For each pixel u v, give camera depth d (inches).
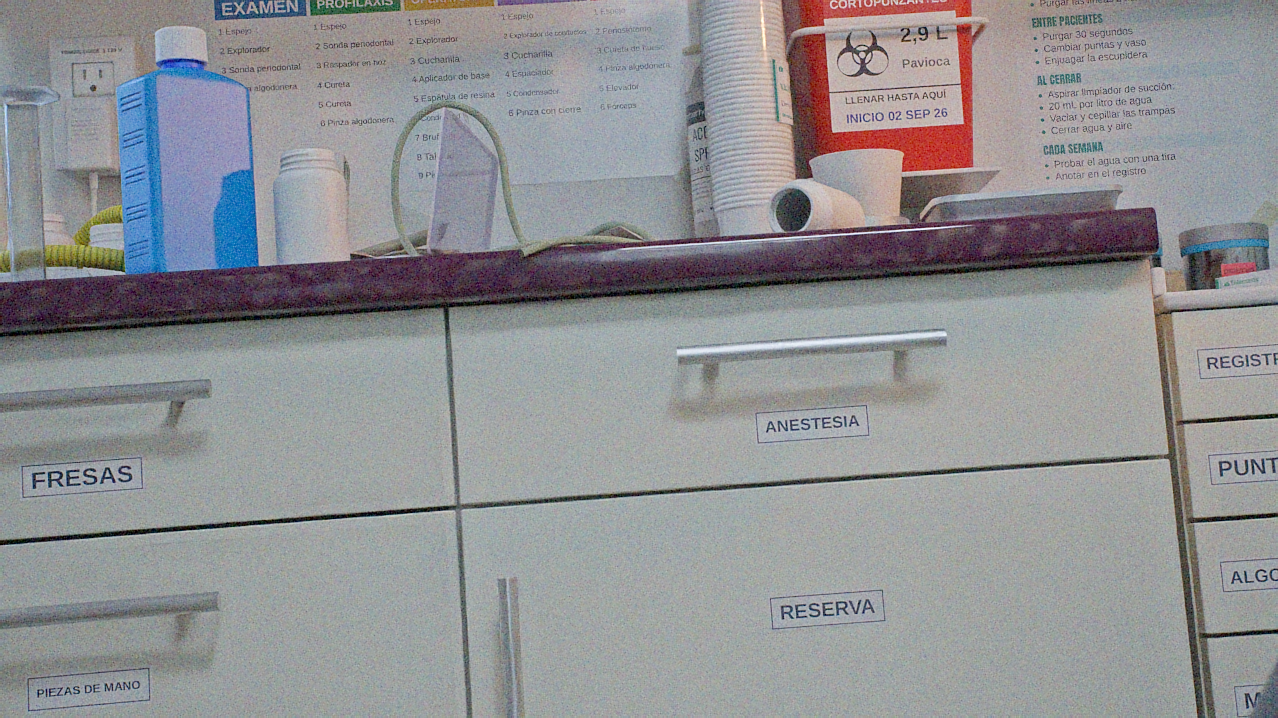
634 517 53.42
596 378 53.80
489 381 53.66
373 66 74.25
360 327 53.67
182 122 55.61
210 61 73.99
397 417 53.44
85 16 74.00
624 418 53.71
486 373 53.68
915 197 72.30
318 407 53.37
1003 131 75.10
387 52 74.34
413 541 53.08
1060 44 75.56
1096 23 75.71
